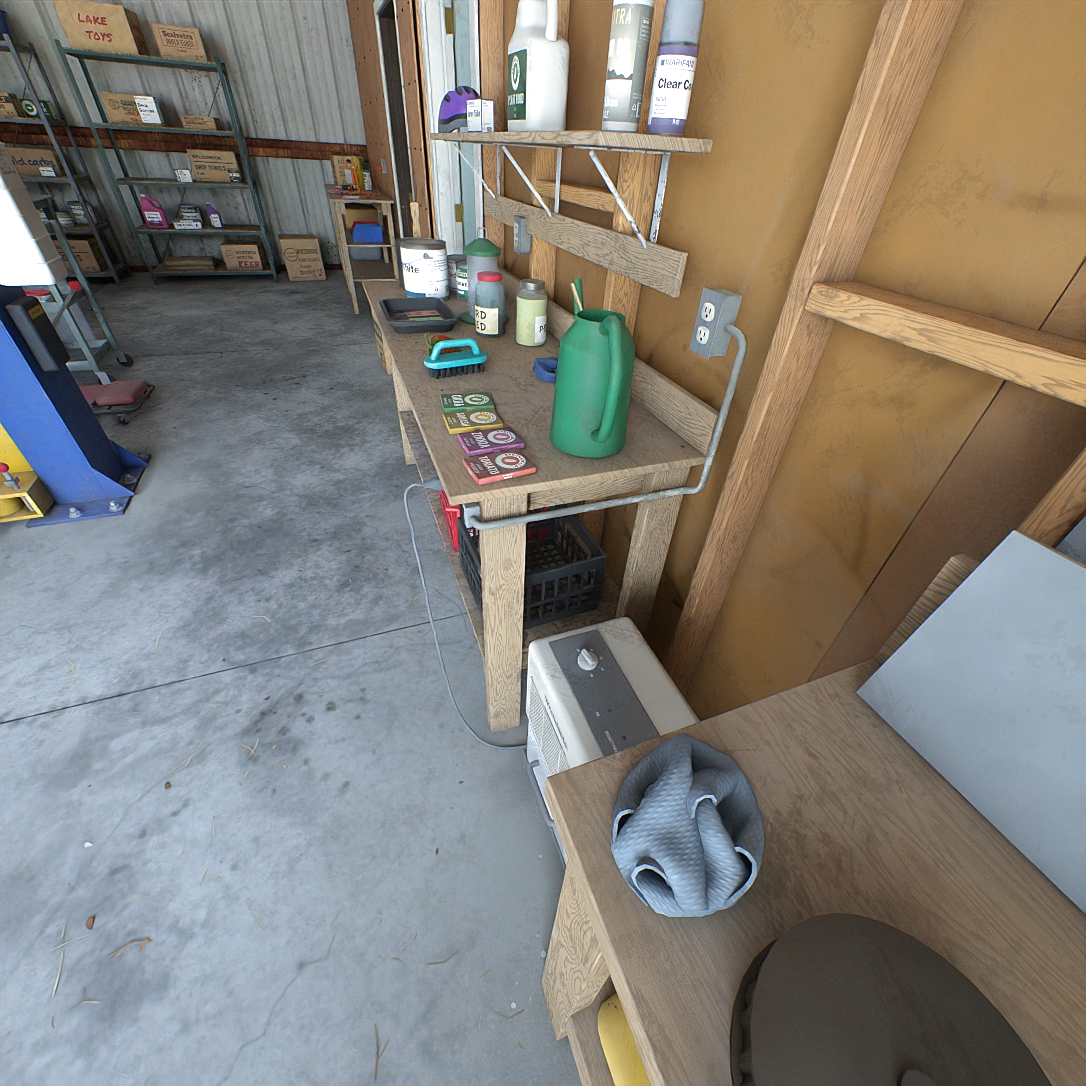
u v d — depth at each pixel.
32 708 1.402
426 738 1.394
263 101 5.169
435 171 2.709
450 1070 0.896
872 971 0.311
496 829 1.217
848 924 0.334
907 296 0.678
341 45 5.126
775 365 0.814
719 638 1.248
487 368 1.325
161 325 4.149
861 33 0.678
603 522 1.760
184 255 5.684
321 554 1.984
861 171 0.649
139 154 5.087
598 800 0.434
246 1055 0.897
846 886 0.392
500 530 0.955
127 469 2.367
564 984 0.732
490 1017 0.954
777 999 0.301
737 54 0.871
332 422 2.906
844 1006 0.297
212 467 2.450
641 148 0.812
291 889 1.098
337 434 2.792
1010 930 0.375
